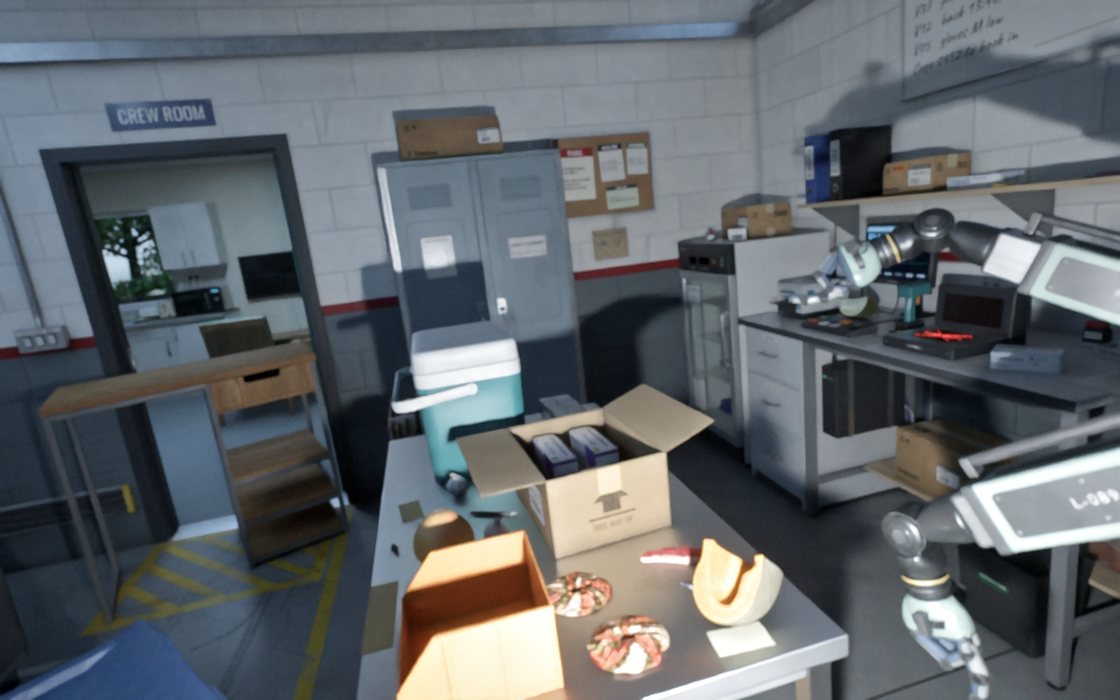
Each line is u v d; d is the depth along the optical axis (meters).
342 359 3.256
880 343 2.188
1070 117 1.952
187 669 0.910
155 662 0.948
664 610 0.889
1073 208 1.985
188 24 2.805
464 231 2.870
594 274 3.548
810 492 2.669
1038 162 2.070
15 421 2.907
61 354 2.906
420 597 0.899
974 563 1.903
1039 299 2.119
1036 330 2.126
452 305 2.917
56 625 2.518
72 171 2.850
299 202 3.051
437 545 1.009
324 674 2.045
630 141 3.447
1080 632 1.650
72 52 2.671
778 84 3.386
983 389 1.686
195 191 6.672
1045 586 1.709
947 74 2.337
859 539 2.485
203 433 5.096
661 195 3.570
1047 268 0.861
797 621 0.834
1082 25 1.867
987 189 1.945
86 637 2.410
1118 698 1.623
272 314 7.107
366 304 3.238
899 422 2.591
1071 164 1.970
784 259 3.051
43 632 2.479
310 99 2.992
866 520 2.621
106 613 2.477
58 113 2.736
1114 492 0.597
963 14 2.236
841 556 2.383
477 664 0.725
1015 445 0.697
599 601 0.915
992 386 1.657
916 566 0.809
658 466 1.093
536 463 1.323
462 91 3.174
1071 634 1.634
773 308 3.085
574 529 1.058
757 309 3.061
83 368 2.941
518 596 0.943
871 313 2.545
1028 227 0.894
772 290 3.065
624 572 0.995
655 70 3.426
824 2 2.936
